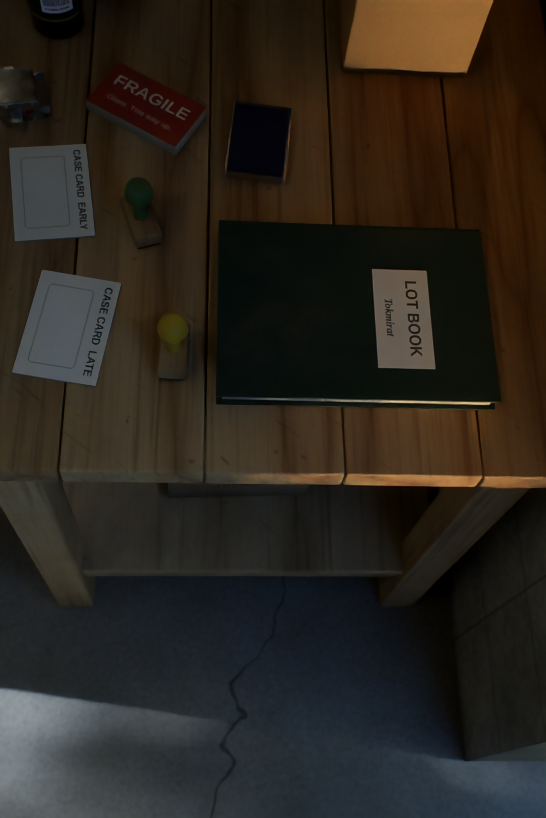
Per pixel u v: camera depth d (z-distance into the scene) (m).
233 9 1.174
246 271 0.993
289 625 1.666
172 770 1.553
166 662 1.622
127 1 1.163
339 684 1.633
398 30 1.091
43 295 0.982
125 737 1.567
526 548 1.317
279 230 1.018
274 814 1.541
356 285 0.998
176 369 0.940
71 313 0.977
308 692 1.623
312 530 1.514
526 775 1.602
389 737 1.605
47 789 1.526
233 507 1.518
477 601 1.541
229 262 0.996
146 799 1.533
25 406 0.933
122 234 1.026
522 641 1.329
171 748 1.567
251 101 1.118
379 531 1.524
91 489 1.509
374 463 0.942
